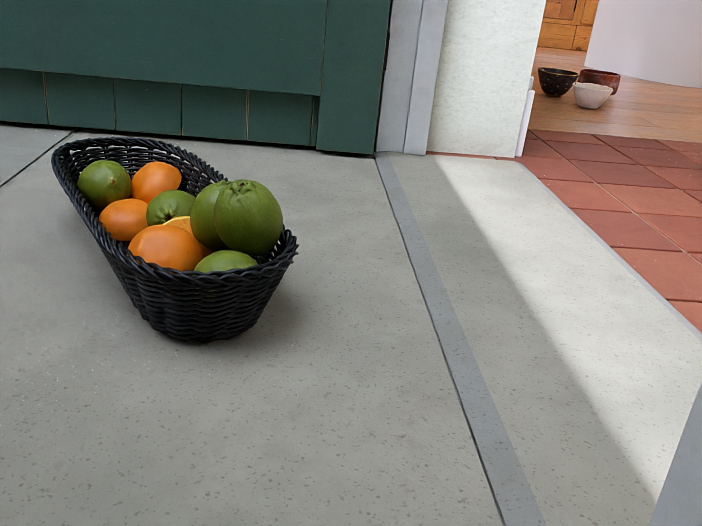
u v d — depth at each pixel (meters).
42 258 0.704
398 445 0.484
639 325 0.684
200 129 1.166
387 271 0.757
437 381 0.564
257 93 1.147
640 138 1.574
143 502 0.412
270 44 1.094
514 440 0.494
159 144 0.856
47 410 0.483
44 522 0.392
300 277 0.722
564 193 1.103
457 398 0.545
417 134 1.206
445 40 1.192
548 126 1.601
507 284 0.744
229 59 1.100
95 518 0.398
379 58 1.113
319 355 0.584
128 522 0.397
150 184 0.792
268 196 0.589
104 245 0.565
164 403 0.502
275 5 1.070
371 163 1.160
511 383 0.563
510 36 1.196
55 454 0.443
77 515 0.399
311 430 0.490
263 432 0.483
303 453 0.467
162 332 0.588
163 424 0.481
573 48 3.509
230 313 0.563
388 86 1.180
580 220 0.980
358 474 0.453
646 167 1.321
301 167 1.098
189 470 0.441
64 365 0.534
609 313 0.702
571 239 0.895
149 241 0.625
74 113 1.143
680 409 0.552
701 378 0.600
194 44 1.088
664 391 0.575
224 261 0.574
